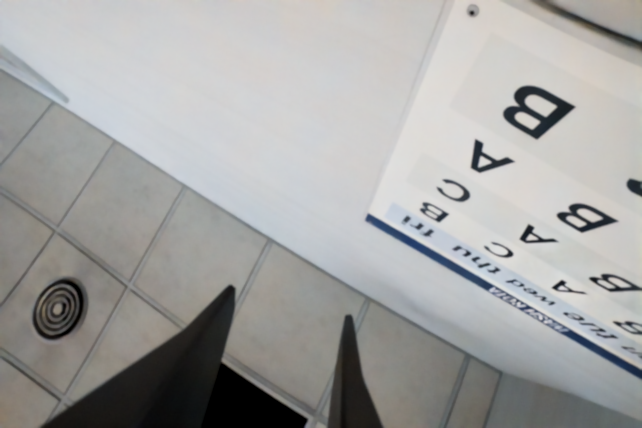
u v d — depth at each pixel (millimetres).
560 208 281
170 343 91
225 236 1738
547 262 377
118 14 434
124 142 1772
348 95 329
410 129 311
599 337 487
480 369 1558
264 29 305
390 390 1533
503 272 477
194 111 629
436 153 320
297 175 630
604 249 294
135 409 71
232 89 456
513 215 335
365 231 707
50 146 1883
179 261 1697
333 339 1600
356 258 1005
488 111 237
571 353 665
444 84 239
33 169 1839
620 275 315
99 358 1549
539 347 766
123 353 1559
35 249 1702
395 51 246
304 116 415
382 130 350
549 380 1084
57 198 1787
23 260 1684
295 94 381
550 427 1115
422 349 1587
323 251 1216
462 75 223
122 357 1553
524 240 365
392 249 715
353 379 93
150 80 608
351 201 593
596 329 466
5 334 1576
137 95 755
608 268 316
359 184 509
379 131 355
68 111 1956
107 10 441
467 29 190
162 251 1711
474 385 1537
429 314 1187
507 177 289
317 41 283
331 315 1633
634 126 181
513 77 200
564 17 156
